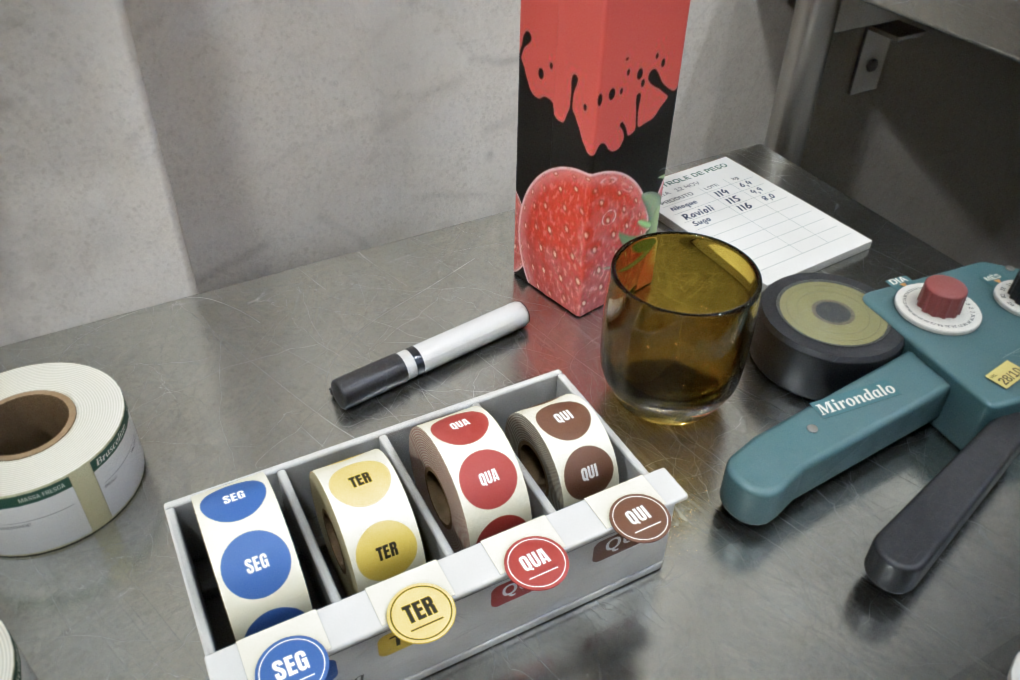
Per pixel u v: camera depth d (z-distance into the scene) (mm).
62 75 457
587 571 370
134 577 394
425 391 494
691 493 438
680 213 638
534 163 519
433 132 705
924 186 1106
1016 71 1060
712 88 829
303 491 400
